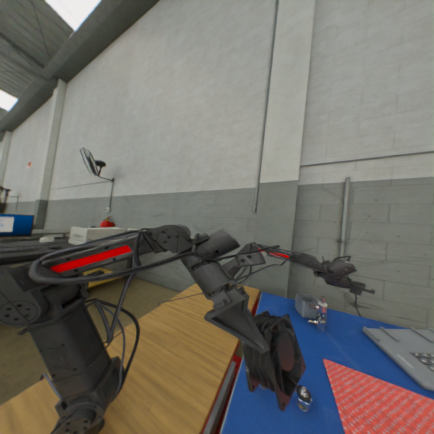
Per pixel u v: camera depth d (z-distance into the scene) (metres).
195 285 0.810
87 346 0.233
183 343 0.422
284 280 1.095
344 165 1.112
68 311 0.224
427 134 0.936
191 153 1.795
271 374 0.145
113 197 2.473
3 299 0.190
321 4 1.283
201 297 0.685
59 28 2.947
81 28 2.631
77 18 2.760
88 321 0.251
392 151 1.001
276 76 1.256
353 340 0.475
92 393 0.213
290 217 1.113
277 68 1.258
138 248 0.215
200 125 1.770
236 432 0.251
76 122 3.438
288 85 1.205
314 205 1.176
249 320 0.161
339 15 1.214
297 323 0.544
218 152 1.623
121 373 0.256
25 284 0.200
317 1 1.300
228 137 1.583
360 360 0.403
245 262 0.225
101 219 2.582
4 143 6.369
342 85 1.162
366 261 1.012
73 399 0.214
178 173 1.862
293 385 0.156
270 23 1.481
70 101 3.722
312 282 1.138
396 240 0.956
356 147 1.090
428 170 0.921
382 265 0.975
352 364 0.390
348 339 0.478
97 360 0.239
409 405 0.302
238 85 1.583
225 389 0.589
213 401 0.292
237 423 0.263
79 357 0.217
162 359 0.370
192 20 1.990
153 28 2.381
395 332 0.483
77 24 2.854
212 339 0.442
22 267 0.207
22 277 0.201
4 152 6.389
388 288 0.954
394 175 0.987
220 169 1.593
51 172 3.831
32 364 0.800
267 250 0.255
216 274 0.215
